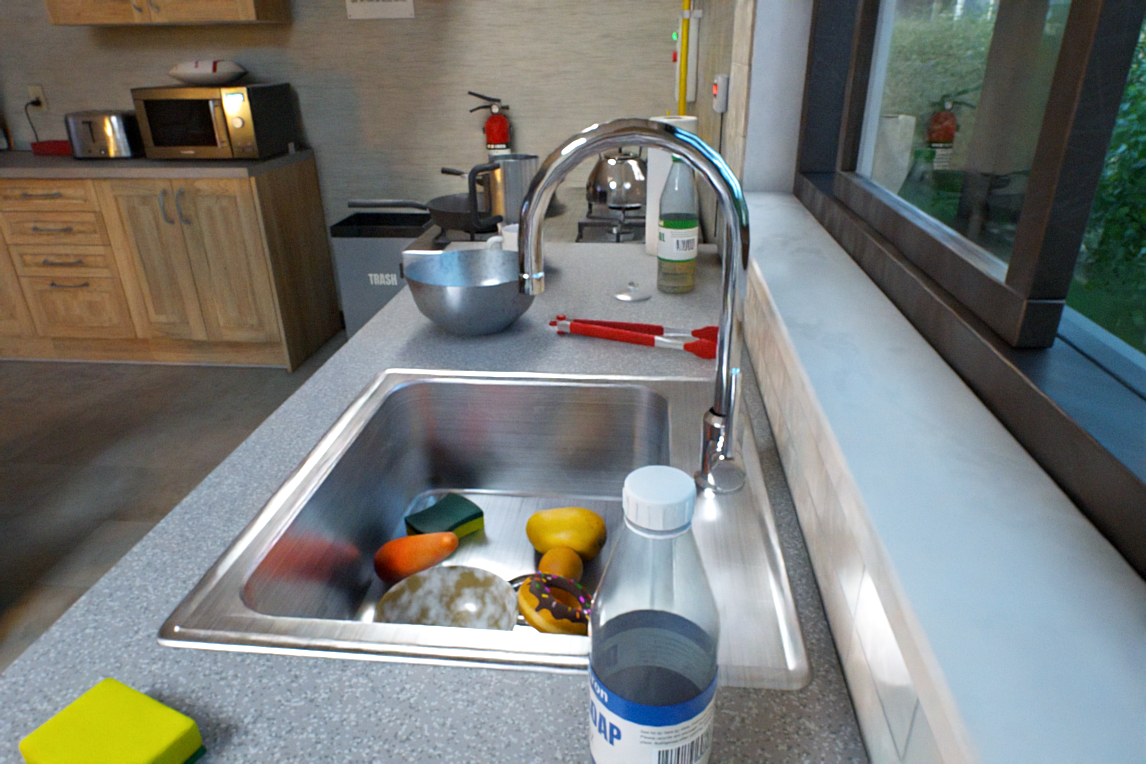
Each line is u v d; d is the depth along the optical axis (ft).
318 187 11.559
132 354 11.270
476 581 2.663
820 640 1.849
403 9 10.394
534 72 10.574
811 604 1.968
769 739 1.589
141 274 10.469
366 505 2.935
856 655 1.594
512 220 4.884
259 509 2.416
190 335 10.783
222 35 10.802
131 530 7.367
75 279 10.593
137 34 10.920
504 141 10.690
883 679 1.414
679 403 3.063
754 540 2.212
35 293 10.756
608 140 2.051
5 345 11.439
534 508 3.371
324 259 11.846
